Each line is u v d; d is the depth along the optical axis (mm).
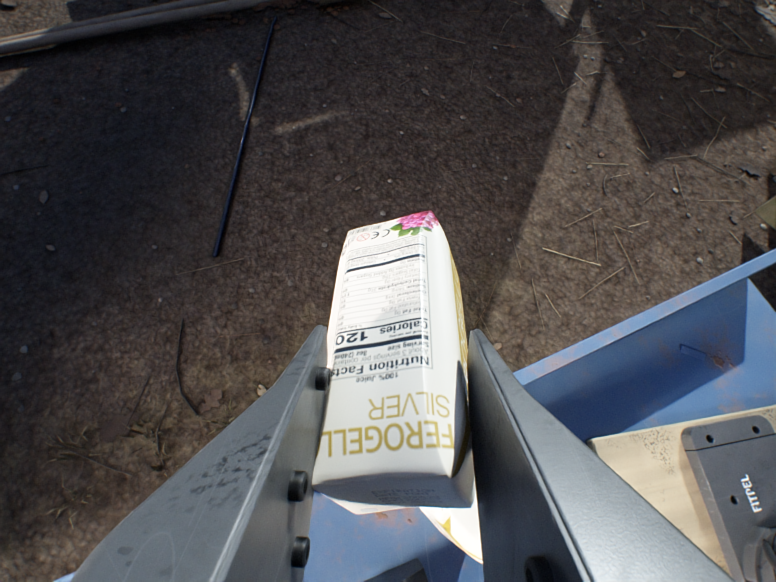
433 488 99
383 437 101
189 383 926
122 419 879
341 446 103
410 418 100
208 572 52
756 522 258
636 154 1351
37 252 1016
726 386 315
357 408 107
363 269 142
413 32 1488
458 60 1449
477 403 104
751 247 1240
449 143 1287
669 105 1466
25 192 1079
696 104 1485
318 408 105
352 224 1135
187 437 882
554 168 1289
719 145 1409
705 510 268
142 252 1044
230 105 1266
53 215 1060
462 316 147
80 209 1075
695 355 323
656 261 1185
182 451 870
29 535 782
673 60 1568
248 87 1303
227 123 1236
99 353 932
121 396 901
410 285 130
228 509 60
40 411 872
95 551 54
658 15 1693
